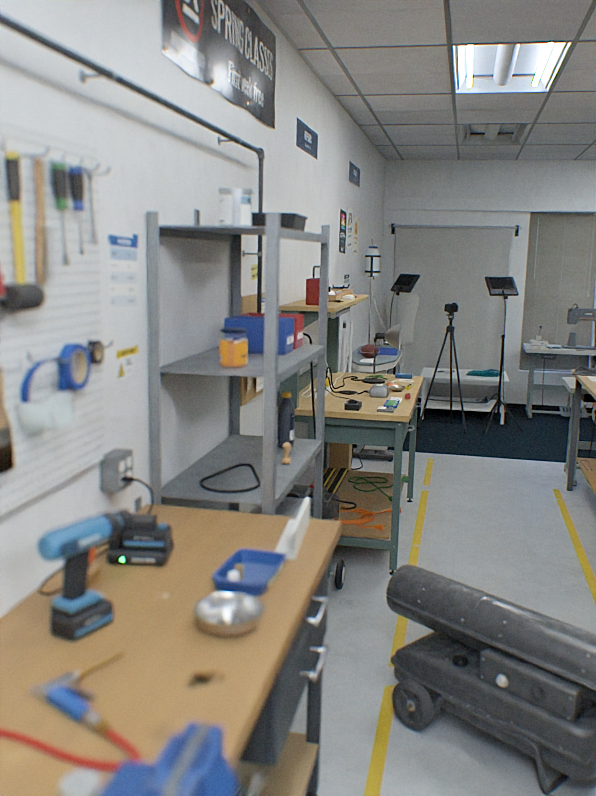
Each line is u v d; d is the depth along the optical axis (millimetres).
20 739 1260
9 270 1625
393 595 3034
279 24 3688
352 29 3749
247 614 1703
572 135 6778
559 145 7387
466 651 2876
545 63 4671
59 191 1752
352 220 6534
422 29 3723
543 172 8492
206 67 2785
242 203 2497
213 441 3133
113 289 2160
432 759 2675
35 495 1777
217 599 1729
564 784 2563
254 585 1802
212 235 2935
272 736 1723
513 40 3882
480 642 2753
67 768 1203
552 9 3388
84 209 1926
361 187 6960
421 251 8784
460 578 4190
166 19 2404
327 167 5263
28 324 1708
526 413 8631
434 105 5580
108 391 2167
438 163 8695
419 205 8743
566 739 2430
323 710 2948
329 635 3530
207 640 1610
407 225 8756
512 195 8595
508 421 8268
